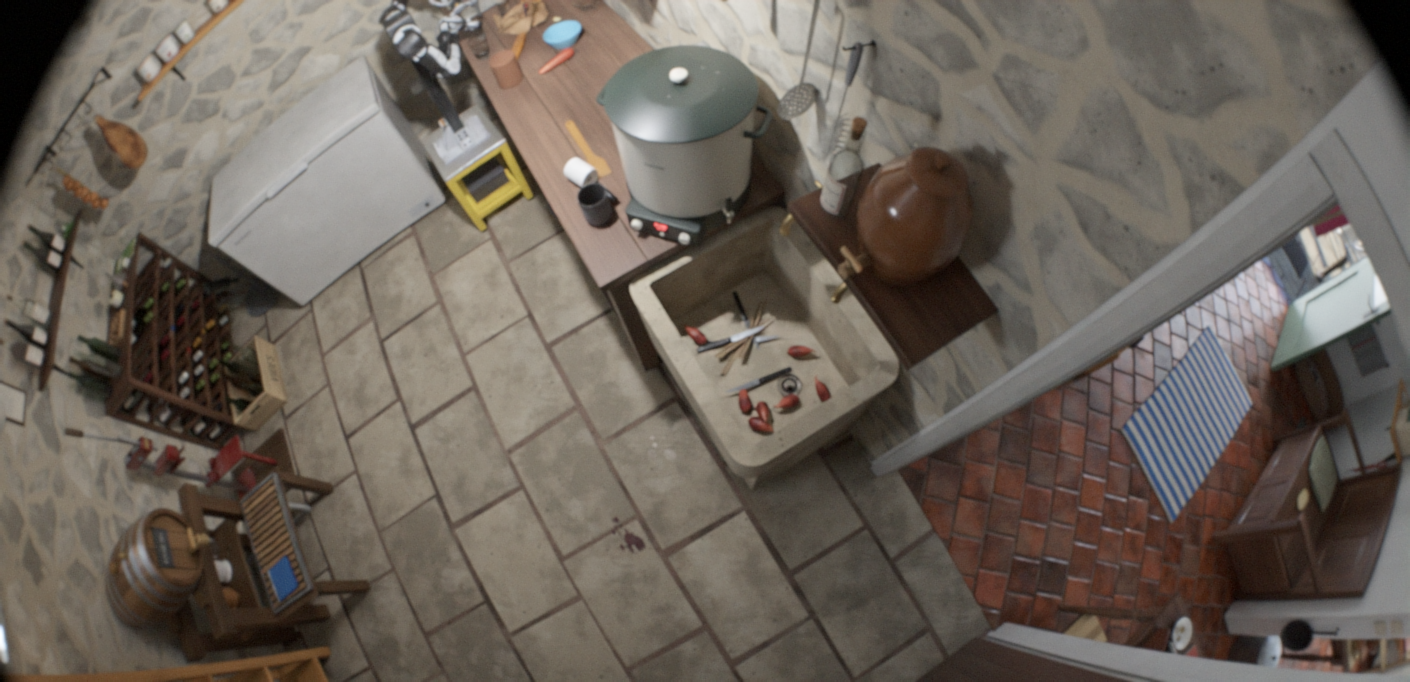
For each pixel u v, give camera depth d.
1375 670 1.512
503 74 1.589
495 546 2.152
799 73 1.075
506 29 1.732
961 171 0.723
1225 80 0.302
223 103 1.499
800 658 2.037
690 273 1.608
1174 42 0.332
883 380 1.452
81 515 1.022
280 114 1.825
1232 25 0.246
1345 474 1.674
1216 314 2.367
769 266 1.815
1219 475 2.143
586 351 2.336
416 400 2.303
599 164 1.551
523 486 2.212
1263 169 0.319
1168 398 2.238
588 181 1.512
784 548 2.139
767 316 1.819
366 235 2.331
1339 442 1.917
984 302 0.964
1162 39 0.344
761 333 1.806
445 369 2.333
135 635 1.104
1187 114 0.380
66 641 0.704
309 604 2.082
